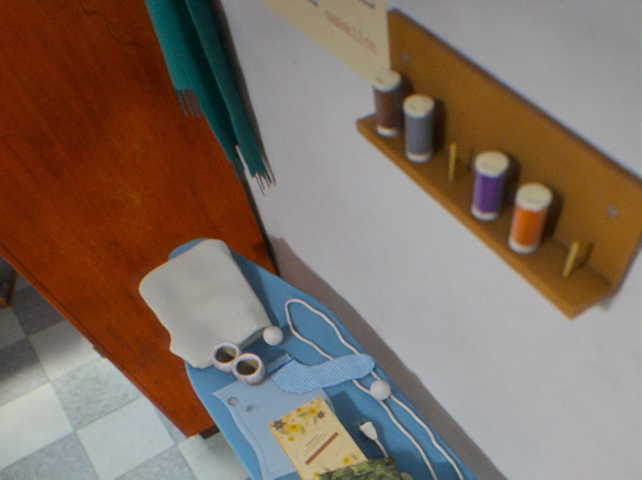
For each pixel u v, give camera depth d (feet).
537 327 1.788
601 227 1.241
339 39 1.779
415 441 2.818
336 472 2.587
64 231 3.340
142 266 3.847
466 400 2.739
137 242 3.686
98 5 2.629
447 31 1.348
